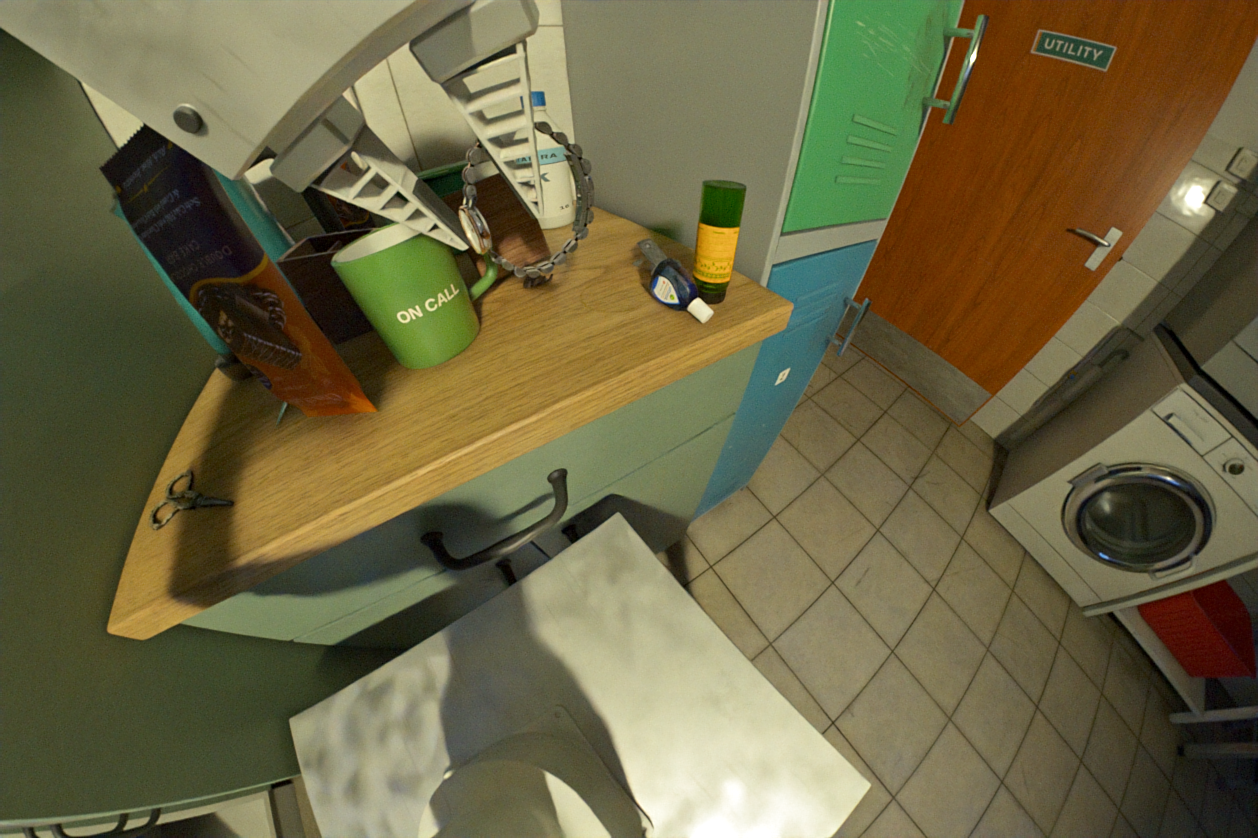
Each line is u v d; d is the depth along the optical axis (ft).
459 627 0.792
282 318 0.387
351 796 0.428
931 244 3.323
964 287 3.166
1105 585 1.599
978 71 1.726
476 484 0.734
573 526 1.218
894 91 0.621
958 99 0.598
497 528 0.931
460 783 0.388
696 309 0.766
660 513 1.812
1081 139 1.262
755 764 0.542
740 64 0.602
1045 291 2.258
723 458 2.074
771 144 0.682
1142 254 1.299
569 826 0.348
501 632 0.791
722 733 0.604
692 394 1.021
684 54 0.704
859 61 0.505
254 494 0.472
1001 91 1.663
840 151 0.712
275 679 0.582
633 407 0.883
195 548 0.373
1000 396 3.479
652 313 0.825
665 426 1.070
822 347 1.741
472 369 0.702
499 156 0.255
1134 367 1.536
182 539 0.380
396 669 0.689
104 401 0.366
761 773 0.525
